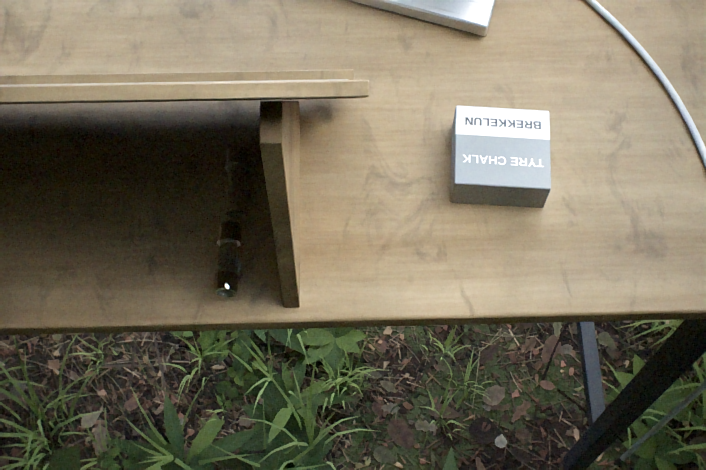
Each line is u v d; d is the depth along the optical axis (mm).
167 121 791
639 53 822
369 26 832
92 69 810
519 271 742
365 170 775
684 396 1470
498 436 1456
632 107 804
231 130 788
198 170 773
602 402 1297
